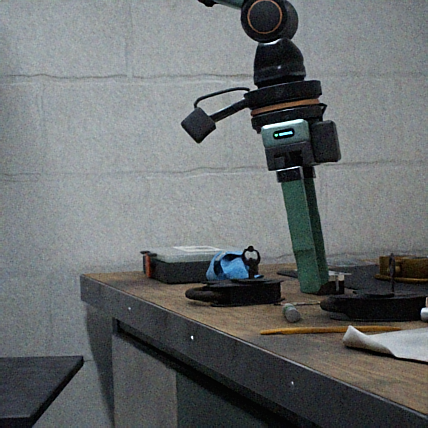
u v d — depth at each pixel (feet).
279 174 3.322
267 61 3.406
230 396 4.023
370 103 6.487
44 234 6.007
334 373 2.788
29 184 5.981
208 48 6.226
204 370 4.350
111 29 6.081
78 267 6.059
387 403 2.448
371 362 2.930
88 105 6.056
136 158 6.131
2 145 5.940
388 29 6.507
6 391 3.646
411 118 6.556
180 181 6.199
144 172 6.144
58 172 6.021
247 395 3.864
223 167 6.262
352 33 6.449
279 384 3.091
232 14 6.259
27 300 5.990
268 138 3.353
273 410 3.619
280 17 3.391
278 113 3.376
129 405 5.420
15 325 5.976
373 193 6.502
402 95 6.538
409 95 6.550
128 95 6.113
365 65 6.474
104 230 6.092
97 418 6.102
